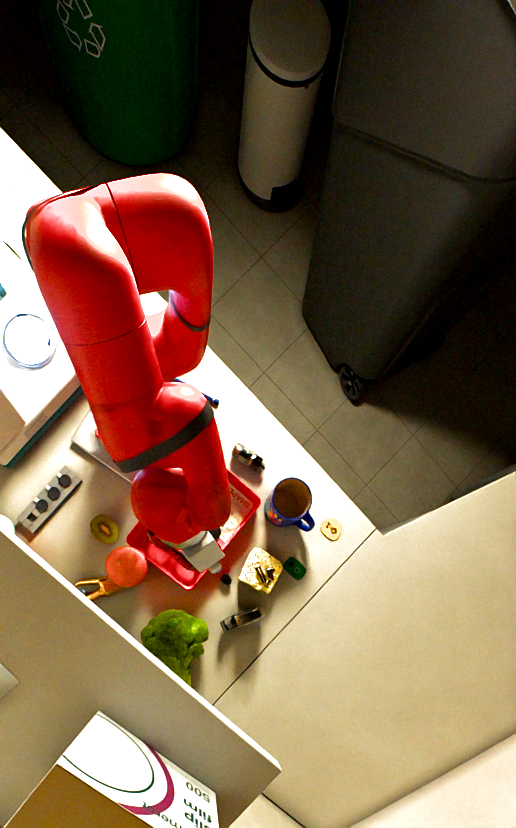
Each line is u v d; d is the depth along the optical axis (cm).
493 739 104.3
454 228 89.4
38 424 72.6
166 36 111.9
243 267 157.8
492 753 102.2
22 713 30.2
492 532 95.5
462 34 65.7
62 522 80.3
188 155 148.5
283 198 150.7
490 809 86.1
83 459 79.1
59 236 27.6
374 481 179.5
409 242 100.7
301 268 161.2
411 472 181.6
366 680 95.9
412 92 77.8
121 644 30.6
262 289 160.2
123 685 31.1
